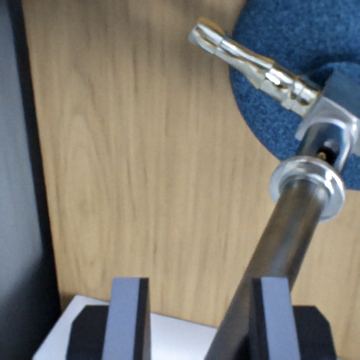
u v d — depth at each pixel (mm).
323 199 218
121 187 331
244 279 191
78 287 369
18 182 371
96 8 292
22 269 389
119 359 147
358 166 280
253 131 291
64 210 348
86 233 350
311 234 208
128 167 324
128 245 346
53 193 345
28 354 411
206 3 277
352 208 300
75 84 312
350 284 318
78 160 331
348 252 310
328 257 315
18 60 353
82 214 345
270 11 263
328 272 318
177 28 286
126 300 161
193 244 334
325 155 237
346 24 255
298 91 248
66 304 377
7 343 389
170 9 283
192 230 330
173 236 335
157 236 338
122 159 323
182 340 348
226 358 171
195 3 279
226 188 314
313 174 219
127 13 289
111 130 318
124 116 312
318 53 260
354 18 253
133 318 156
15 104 357
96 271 360
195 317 354
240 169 307
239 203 316
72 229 352
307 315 163
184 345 345
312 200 214
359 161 278
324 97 242
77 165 333
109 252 351
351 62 252
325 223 307
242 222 320
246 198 313
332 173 218
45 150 334
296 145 284
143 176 324
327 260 316
